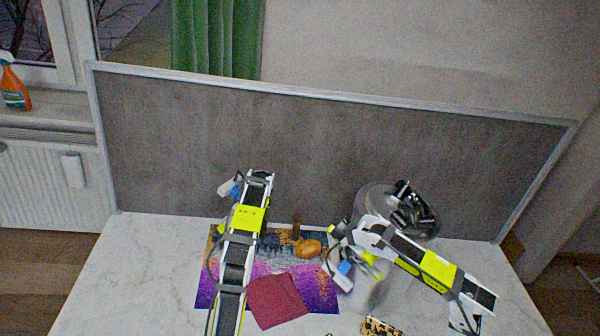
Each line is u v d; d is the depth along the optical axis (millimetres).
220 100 1197
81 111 1724
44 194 1896
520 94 1870
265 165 1357
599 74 1831
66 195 1911
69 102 1772
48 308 1829
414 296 1344
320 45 1660
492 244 1617
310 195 1450
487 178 1421
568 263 2619
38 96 1775
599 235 2560
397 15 1605
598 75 1833
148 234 1397
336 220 1535
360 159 1352
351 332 1196
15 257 2030
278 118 1241
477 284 807
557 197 2130
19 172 1809
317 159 1347
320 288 1312
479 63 1759
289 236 1486
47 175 1830
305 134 1282
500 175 1414
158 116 1226
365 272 999
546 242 2179
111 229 1391
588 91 1883
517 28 1670
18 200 1916
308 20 1594
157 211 1475
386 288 1153
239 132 1270
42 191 1890
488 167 1390
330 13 1583
